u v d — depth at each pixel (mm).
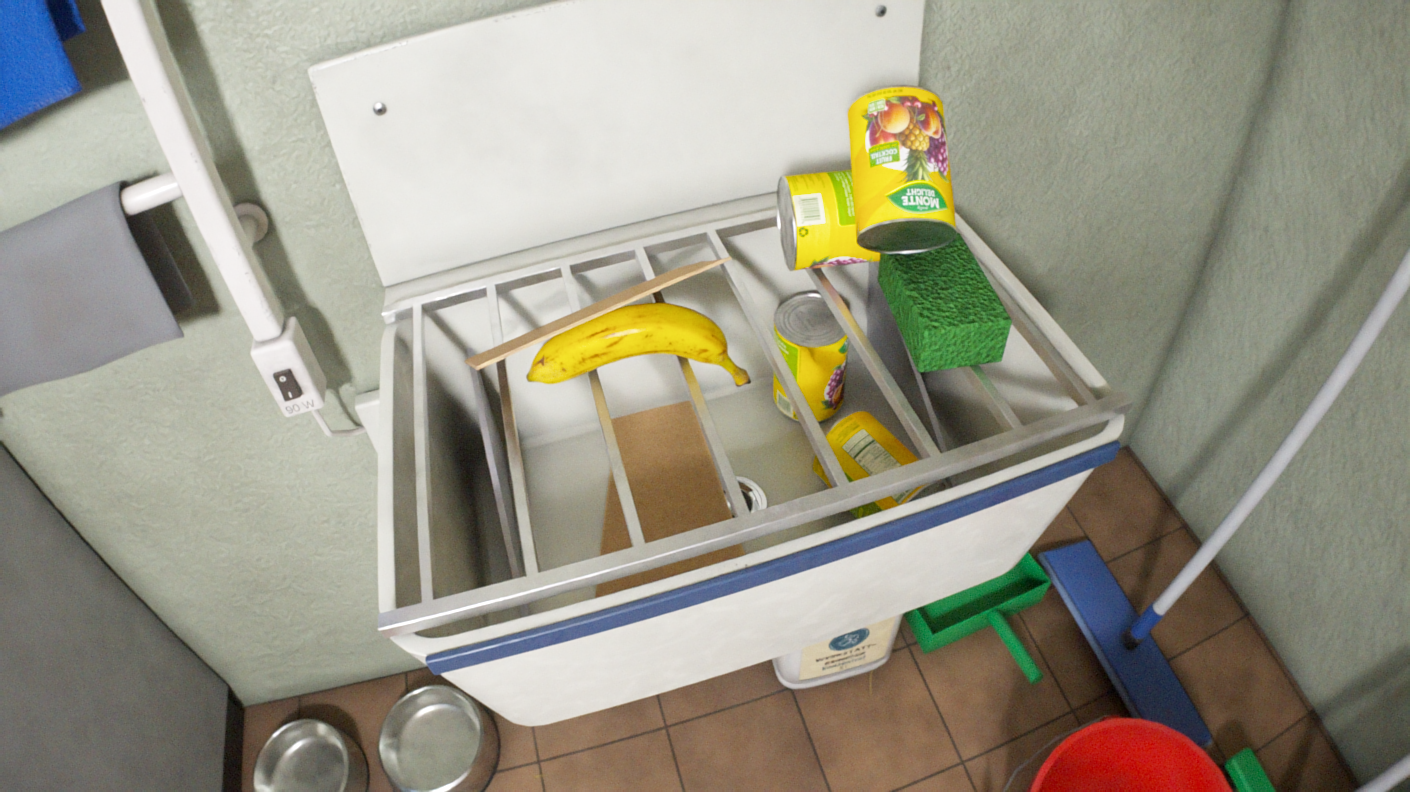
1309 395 905
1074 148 841
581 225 721
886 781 1001
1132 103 817
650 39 618
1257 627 1066
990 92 761
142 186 514
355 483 879
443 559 593
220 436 775
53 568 728
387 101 588
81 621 756
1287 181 863
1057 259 962
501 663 471
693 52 636
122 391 697
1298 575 969
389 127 603
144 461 764
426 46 569
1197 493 1190
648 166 700
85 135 527
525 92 620
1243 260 983
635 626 482
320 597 1001
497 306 643
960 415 741
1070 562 1169
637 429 791
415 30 574
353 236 676
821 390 748
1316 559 929
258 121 578
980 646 1127
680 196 730
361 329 745
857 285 793
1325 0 710
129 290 551
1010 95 769
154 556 863
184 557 879
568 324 532
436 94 598
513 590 452
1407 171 666
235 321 692
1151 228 974
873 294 788
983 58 730
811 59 669
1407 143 655
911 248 572
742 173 732
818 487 726
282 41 543
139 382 698
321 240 668
